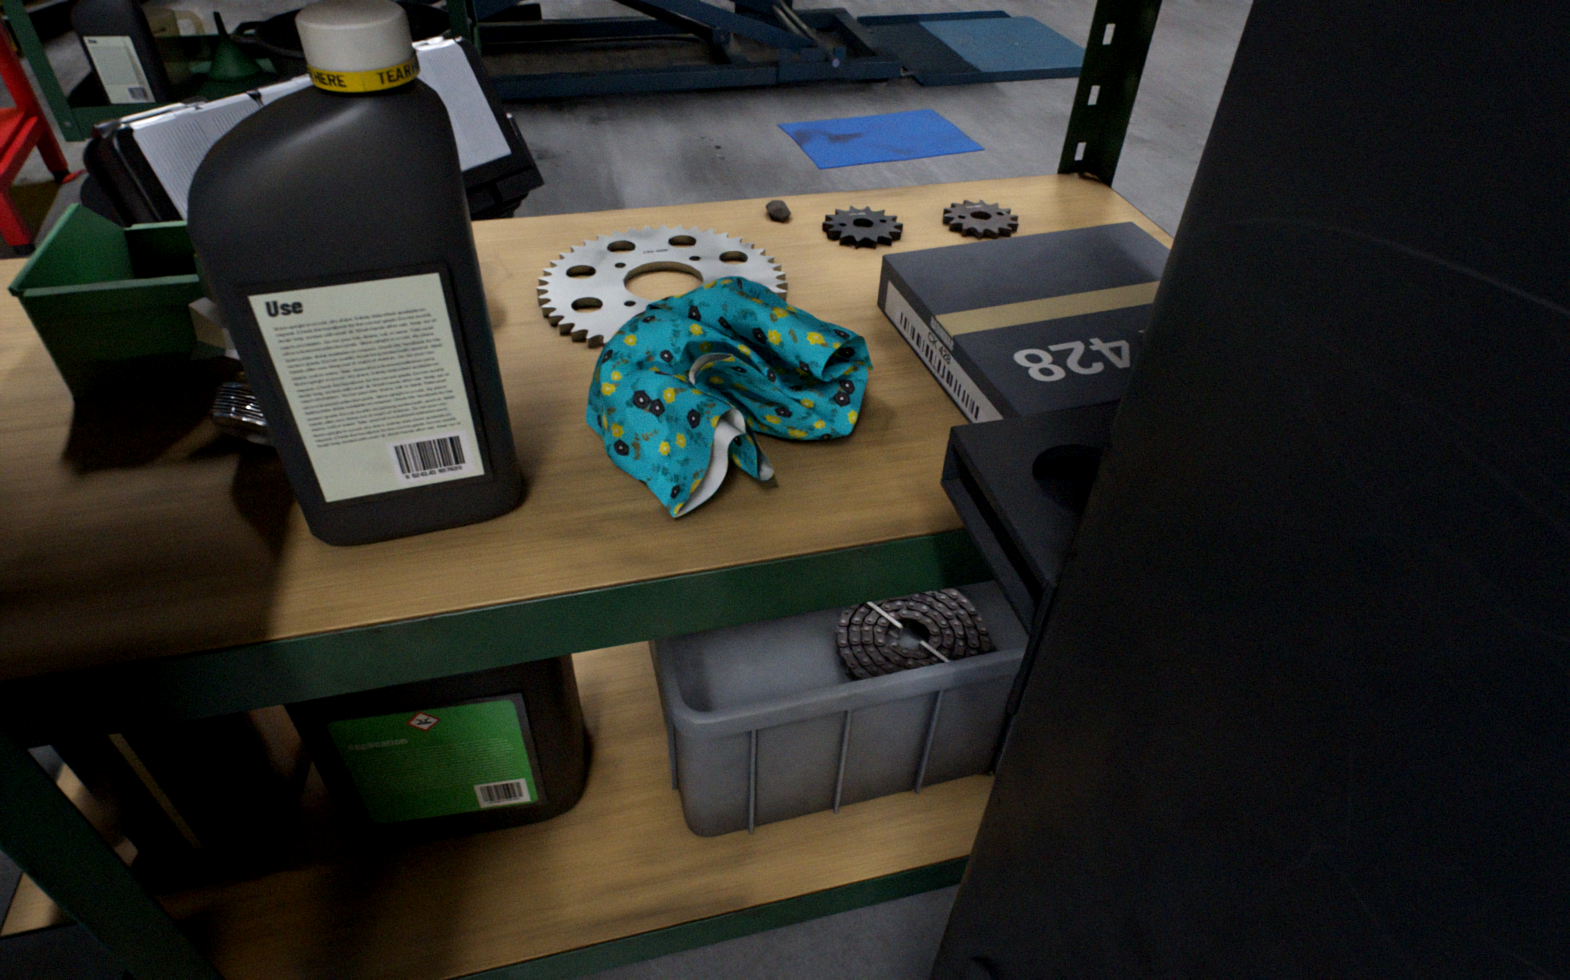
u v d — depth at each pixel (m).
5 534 0.465
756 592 0.477
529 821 0.744
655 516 0.487
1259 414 0.188
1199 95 2.526
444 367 0.412
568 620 0.456
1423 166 0.146
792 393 0.529
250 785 0.690
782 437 0.529
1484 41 0.134
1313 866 0.190
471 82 1.308
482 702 0.637
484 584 0.448
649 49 2.713
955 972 0.424
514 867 0.728
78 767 0.636
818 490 0.506
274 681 0.434
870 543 0.478
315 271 0.369
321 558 0.458
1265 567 0.192
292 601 0.437
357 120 0.347
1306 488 0.178
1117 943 0.274
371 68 0.341
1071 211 0.784
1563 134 0.125
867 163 2.109
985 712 0.734
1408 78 0.146
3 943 0.431
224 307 0.373
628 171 2.044
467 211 0.388
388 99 0.351
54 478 0.498
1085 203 0.797
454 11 1.619
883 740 0.721
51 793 0.378
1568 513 0.131
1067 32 2.956
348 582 0.447
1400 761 0.166
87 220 0.592
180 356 0.546
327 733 0.630
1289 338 0.178
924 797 0.782
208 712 0.437
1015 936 0.349
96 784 0.649
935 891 0.842
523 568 0.457
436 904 0.704
